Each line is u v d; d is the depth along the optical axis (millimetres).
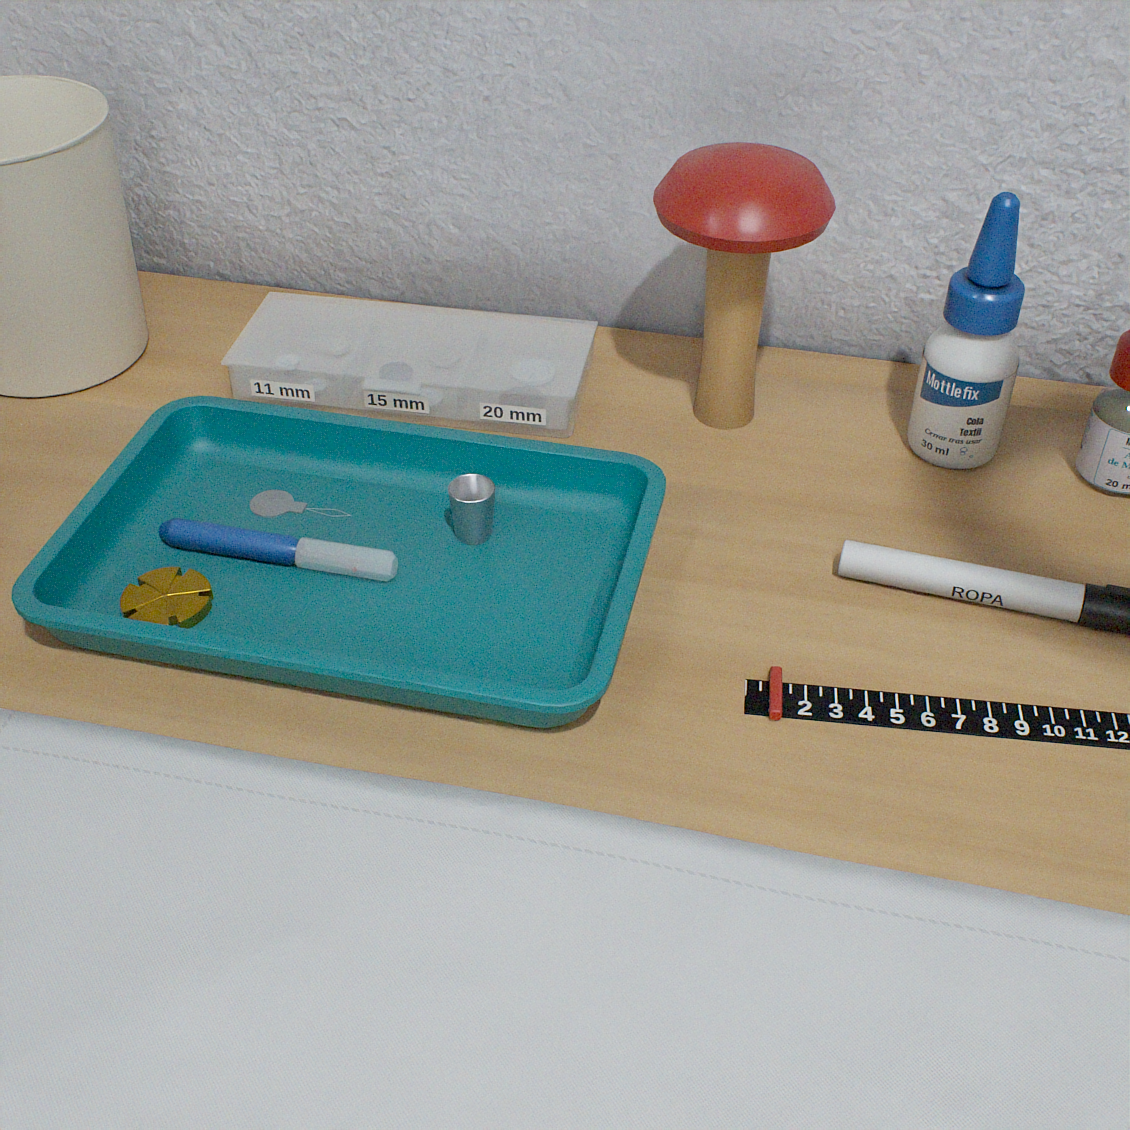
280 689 465
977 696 462
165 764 438
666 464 564
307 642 477
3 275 560
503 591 497
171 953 385
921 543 524
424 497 540
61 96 598
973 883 403
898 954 384
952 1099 351
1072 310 595
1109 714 454
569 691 430
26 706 459
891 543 524
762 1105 350
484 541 518
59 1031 367
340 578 503
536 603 492
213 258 683
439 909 396
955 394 535
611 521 528
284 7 593
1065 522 534
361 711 457
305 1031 366
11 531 531
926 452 558
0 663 475
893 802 427
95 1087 354
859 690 463
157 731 450
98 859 410
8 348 583
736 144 528
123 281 598
